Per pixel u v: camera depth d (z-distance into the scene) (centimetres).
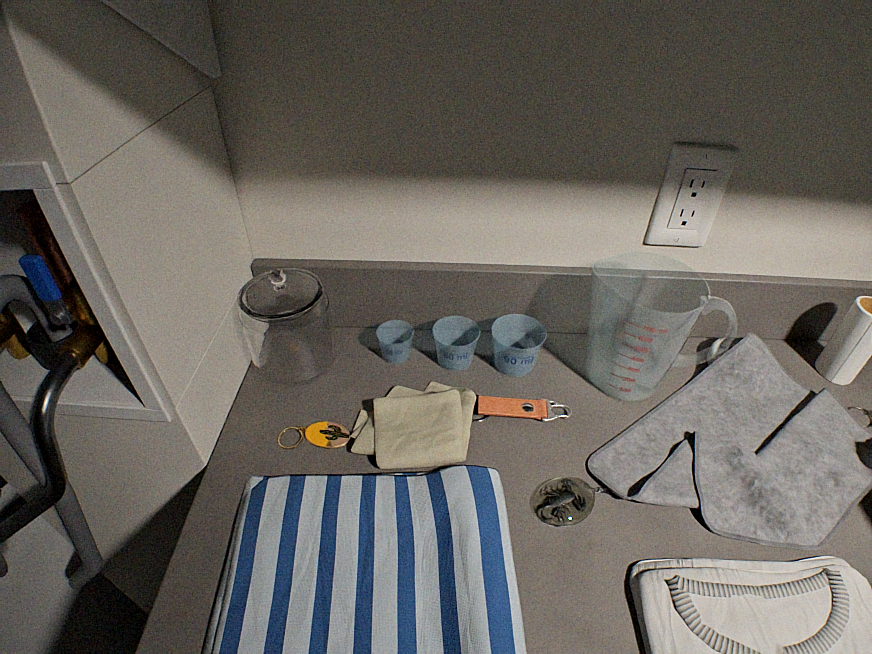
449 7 39.3
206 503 41.7
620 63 41.8
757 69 41.4
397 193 50.6
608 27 39.9
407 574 37.3
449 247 54.7
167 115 36.4
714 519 40.9
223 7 39.1
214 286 46.4
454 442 45.1
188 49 36.1
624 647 33.7
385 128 46.2
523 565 38.5
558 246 54.4
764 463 45.1
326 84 43.5
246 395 51.6
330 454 46.3
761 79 41.9
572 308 57.8
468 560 36.8
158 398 38.6
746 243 53.4
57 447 36.8
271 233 53.9
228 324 49.8
